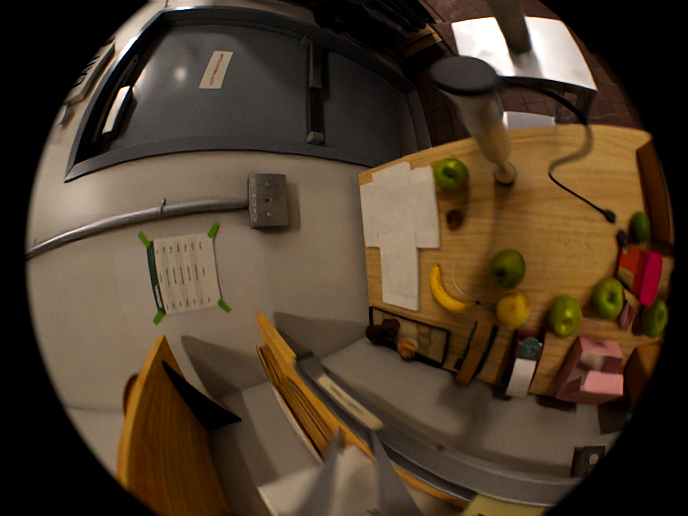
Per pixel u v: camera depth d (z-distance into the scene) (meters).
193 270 0.406
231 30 0.313
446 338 0.509
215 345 0.440
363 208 0.705
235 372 0.473
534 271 0.297
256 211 0.486
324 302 0.700
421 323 0.568
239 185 0.481
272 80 0.561
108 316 0.195
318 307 0.684
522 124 0.534
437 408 0.376
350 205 0.760
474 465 0.058
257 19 0.326
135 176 0.251
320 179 0.662
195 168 0.383
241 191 0.487
